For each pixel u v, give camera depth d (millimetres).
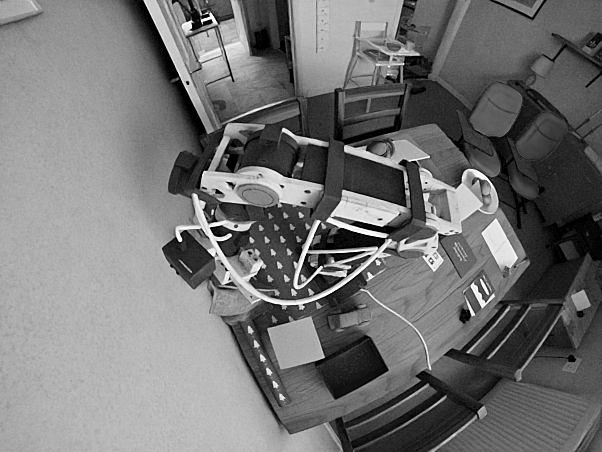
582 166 858
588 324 684
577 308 734
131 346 201
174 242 248
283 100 2016
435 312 578
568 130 917
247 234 300
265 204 218
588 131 811
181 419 202
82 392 101
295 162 232
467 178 731
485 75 1559
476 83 1741
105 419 106
